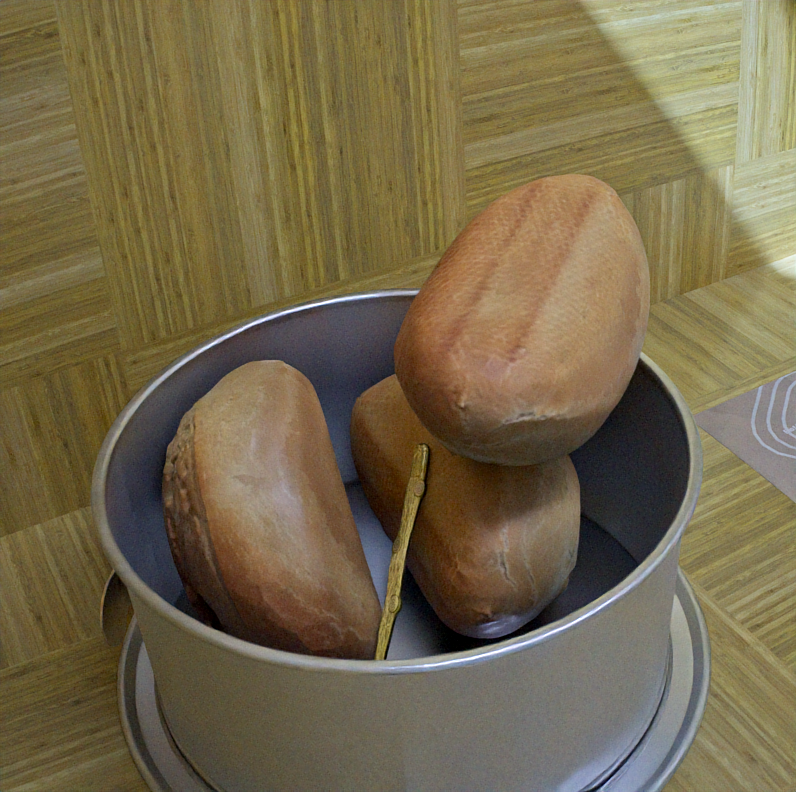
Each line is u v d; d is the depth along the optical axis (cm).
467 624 48.6
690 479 44.0
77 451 62.8
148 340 61.6
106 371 61.3
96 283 58.5
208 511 47.6
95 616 57.4
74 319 58.8
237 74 56.5
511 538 47.4
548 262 46.5
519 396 42.6
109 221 57.1
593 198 49.4
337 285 65.9
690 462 44.9
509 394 42.5
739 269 81.9
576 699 41.7
